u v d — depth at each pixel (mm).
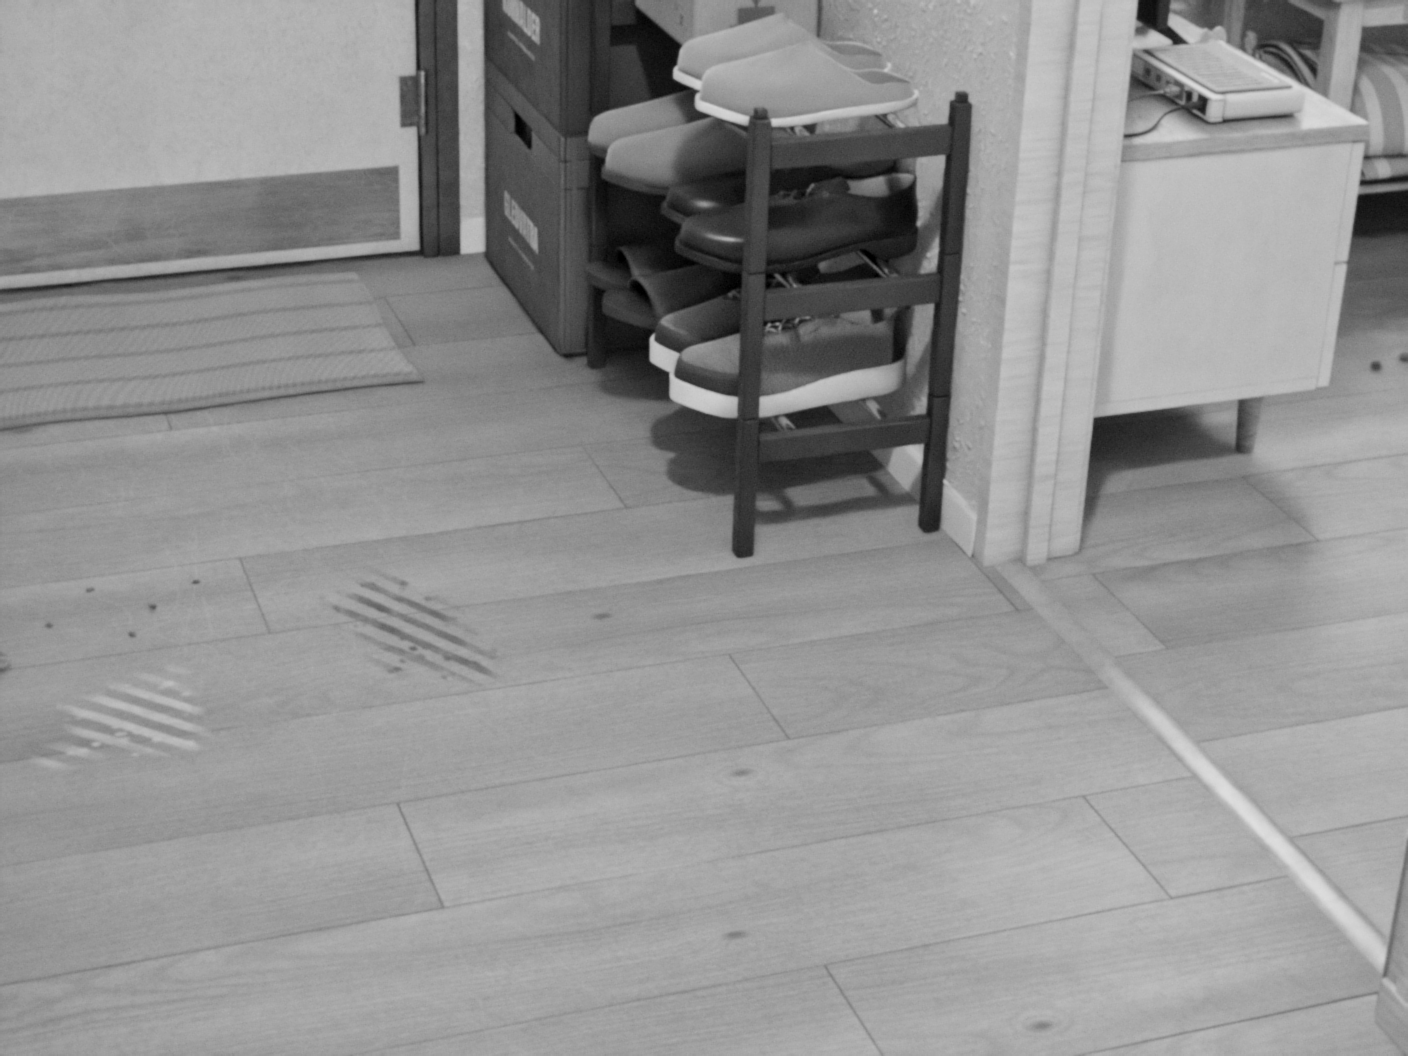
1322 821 2692
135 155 3831
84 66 3749
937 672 2943
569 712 2840
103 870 2545
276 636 2969
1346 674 2968
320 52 3858
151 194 3864
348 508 3264
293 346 3701
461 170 4014
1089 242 3021
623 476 3371
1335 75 3965
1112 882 2581
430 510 3267
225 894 2516
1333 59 3954
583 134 3562
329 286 3908
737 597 3087
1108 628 3048
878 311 3259
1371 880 2599
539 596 3074
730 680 2912
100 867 2549
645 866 2581
